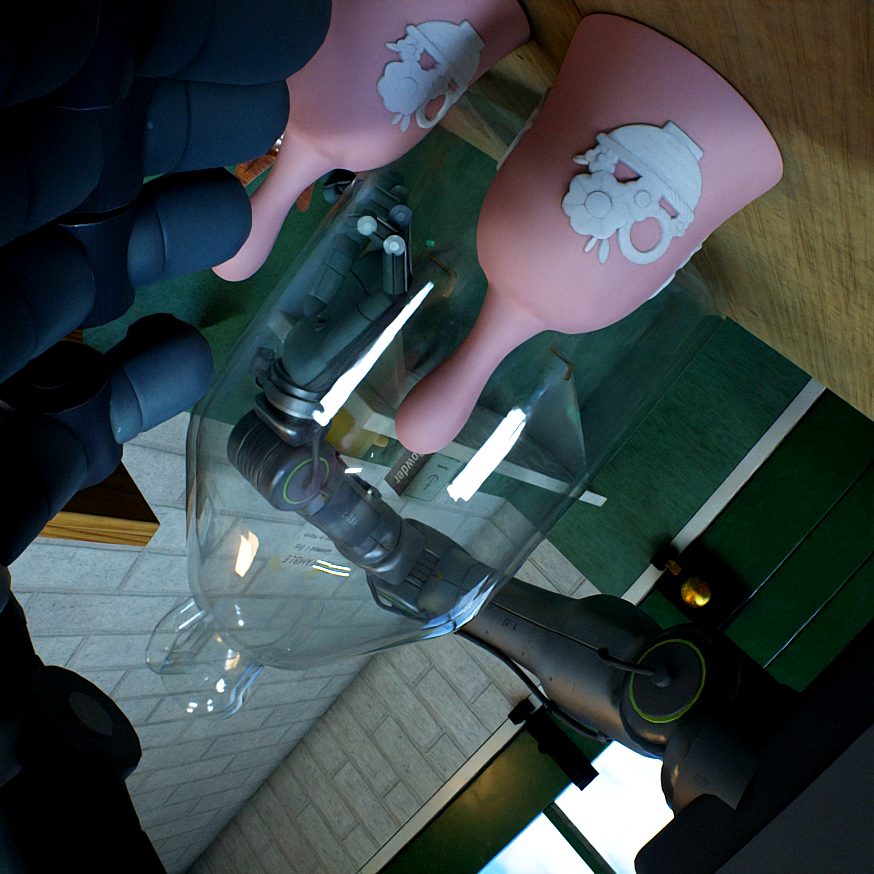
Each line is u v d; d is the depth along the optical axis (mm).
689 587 1254
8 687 99
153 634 1046
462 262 962
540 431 1326
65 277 93
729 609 1265
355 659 1569
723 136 157
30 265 88
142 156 84
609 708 600
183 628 1085
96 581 898
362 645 1544
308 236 774
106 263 100
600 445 1452
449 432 196
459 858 1450
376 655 1615
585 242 166
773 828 426
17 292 87
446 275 959
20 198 68
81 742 95
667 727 538
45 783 88
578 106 166
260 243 220
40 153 68
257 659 1293
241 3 58
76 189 76
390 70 191
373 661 1616
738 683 528
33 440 102
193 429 845
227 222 112
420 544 876
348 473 782
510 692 1451
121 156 81
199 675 1201
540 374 1287
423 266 920
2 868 83
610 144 160
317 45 67
